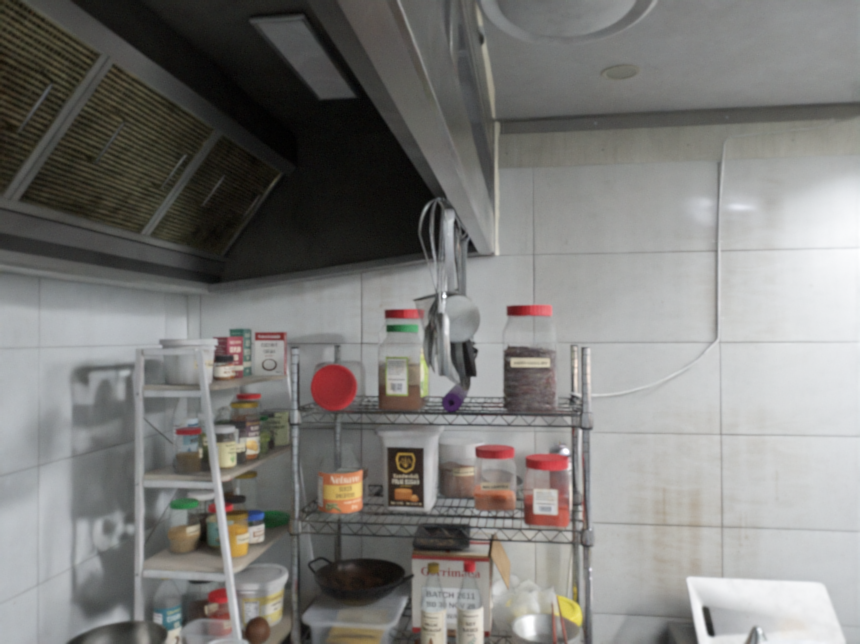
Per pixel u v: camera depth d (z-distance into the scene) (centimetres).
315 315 238.2
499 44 169.4
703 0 147.6
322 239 237.7
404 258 223.7
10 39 117.4
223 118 183.4
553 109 218.2
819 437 214.5
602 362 224.2
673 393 220.9
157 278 201.3
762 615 197.5
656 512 221.1
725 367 218.8
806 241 216.0
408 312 204.9
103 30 131.0
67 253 161.5
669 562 220.3
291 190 239.6
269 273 240.3
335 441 229.6
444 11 94.8
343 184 237.0
